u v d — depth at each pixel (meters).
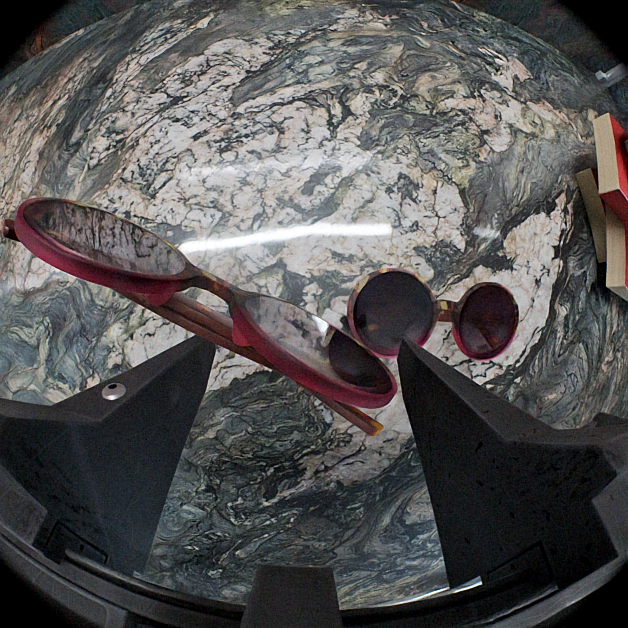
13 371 0.176
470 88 0.200
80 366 0.184
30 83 0.155
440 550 0.220
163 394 0.066
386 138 0.196
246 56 0.183
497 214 0.207
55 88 0.163
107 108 0.174
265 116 0.188
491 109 0.203
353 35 0.189
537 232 0.211
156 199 0.184
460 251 0.205
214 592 0.203
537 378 0.218
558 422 0.225
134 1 0.154
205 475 0.197
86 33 0.159
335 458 0.204
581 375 0.225
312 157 0.192
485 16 0.198
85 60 0.164
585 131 0.217
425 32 0.194
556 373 0.221
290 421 0.200
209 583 0.202
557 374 0.221
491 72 0.202
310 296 0.197
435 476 0.067
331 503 0.206
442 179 0.201
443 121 0.199
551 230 0.213
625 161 0.138
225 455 0.197
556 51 0.211
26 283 0.175
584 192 0.211
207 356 0.092
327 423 0.202
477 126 0.202
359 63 0.191
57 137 0.169
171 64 0.177
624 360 0.236
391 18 0.190
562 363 0.221
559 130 0.212
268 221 0.192
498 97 0.203
